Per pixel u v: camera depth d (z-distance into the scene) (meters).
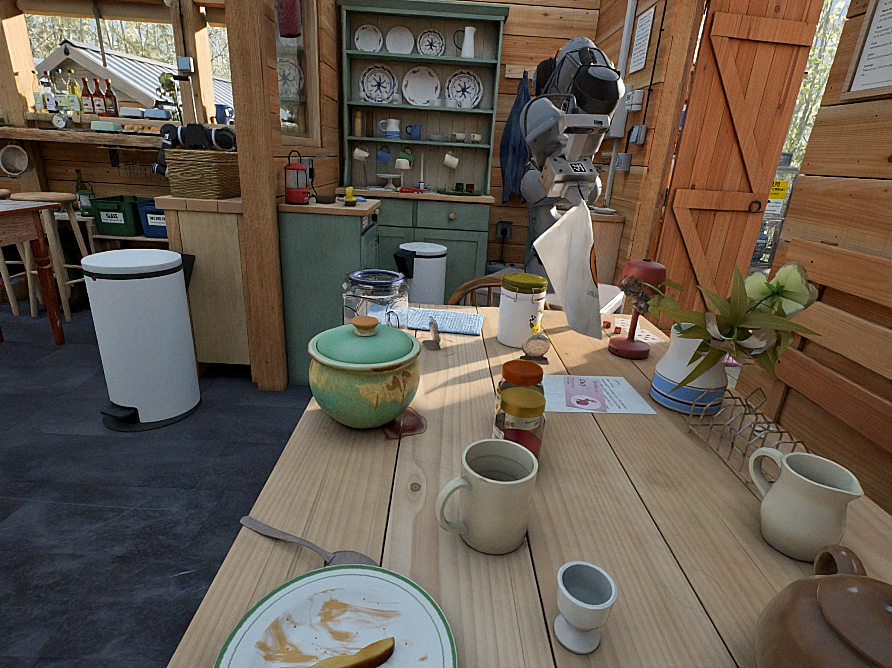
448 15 3.052
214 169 2.146
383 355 0.672
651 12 2.368
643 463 0.691
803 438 1.280
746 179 2.452
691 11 2.151
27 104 3.373
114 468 1.769
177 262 1.970
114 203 3.221
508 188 3.480
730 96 2.277
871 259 1.066
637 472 0.670
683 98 2.292
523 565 0.504
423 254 2.940
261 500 0.573
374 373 0.664
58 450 1.849
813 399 1.206
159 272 1.887
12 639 1.154
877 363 1.038
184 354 2.069
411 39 3.235
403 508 0.575
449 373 0.939
